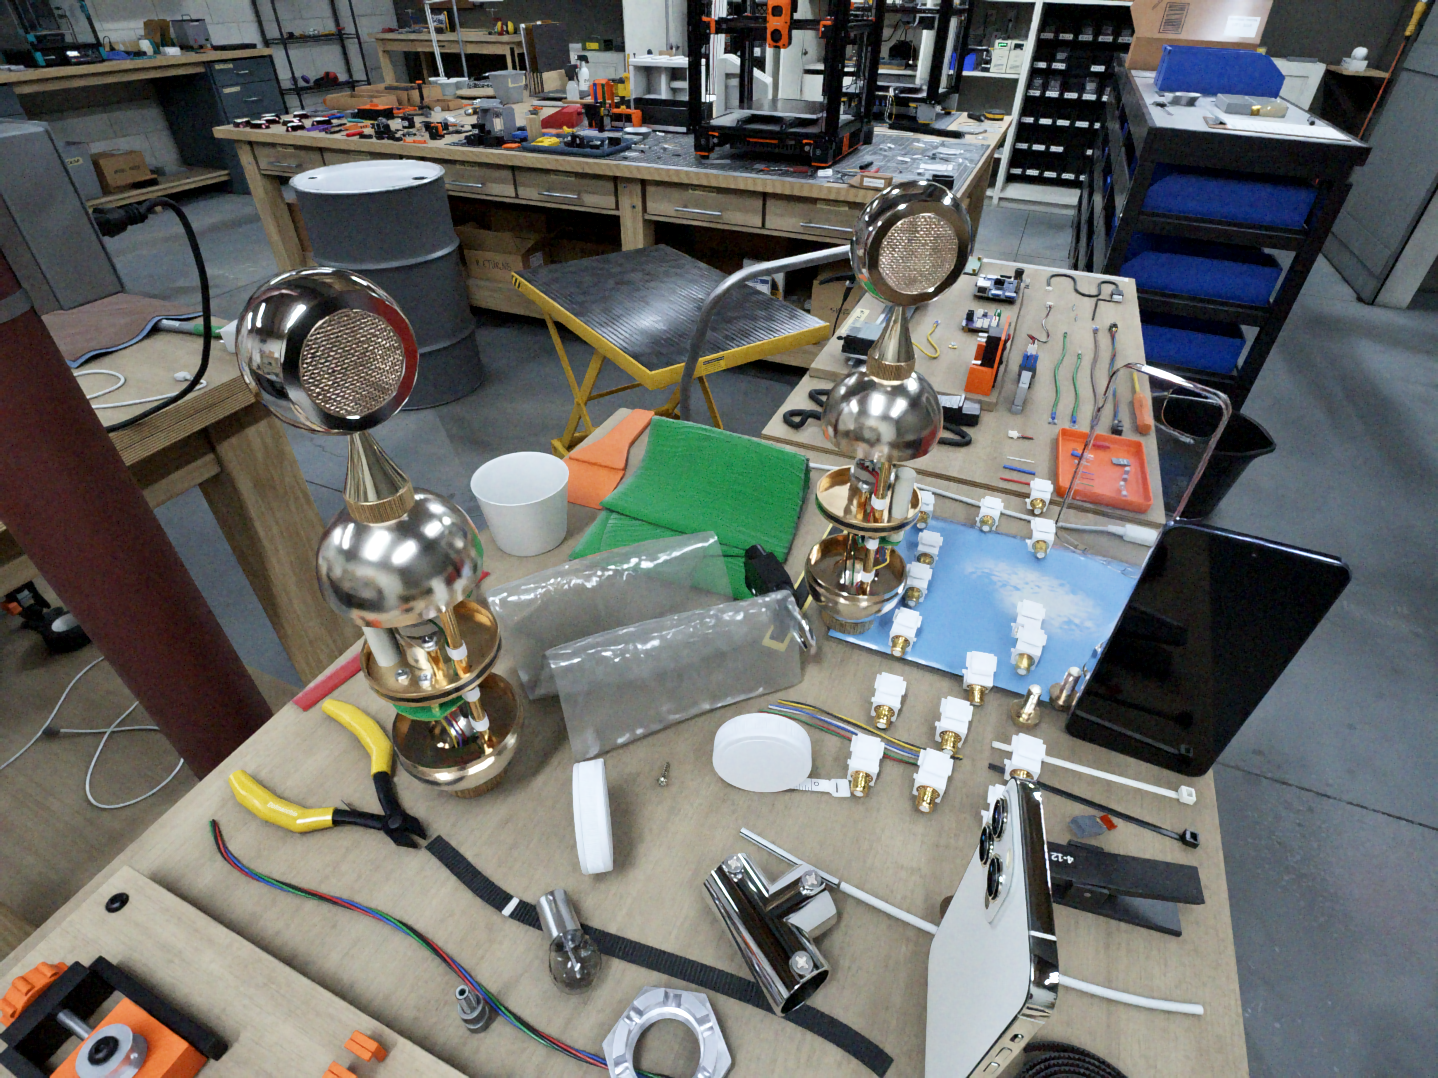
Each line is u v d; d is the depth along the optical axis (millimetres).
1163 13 3036
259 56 4955
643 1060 288
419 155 2573
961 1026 242
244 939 306
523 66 6309
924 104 2930
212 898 336
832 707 432
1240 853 1262
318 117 3101
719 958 320
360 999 304
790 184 2117
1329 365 2937
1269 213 1856
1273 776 1387
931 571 501
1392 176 3557
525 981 311
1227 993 308
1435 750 1434
